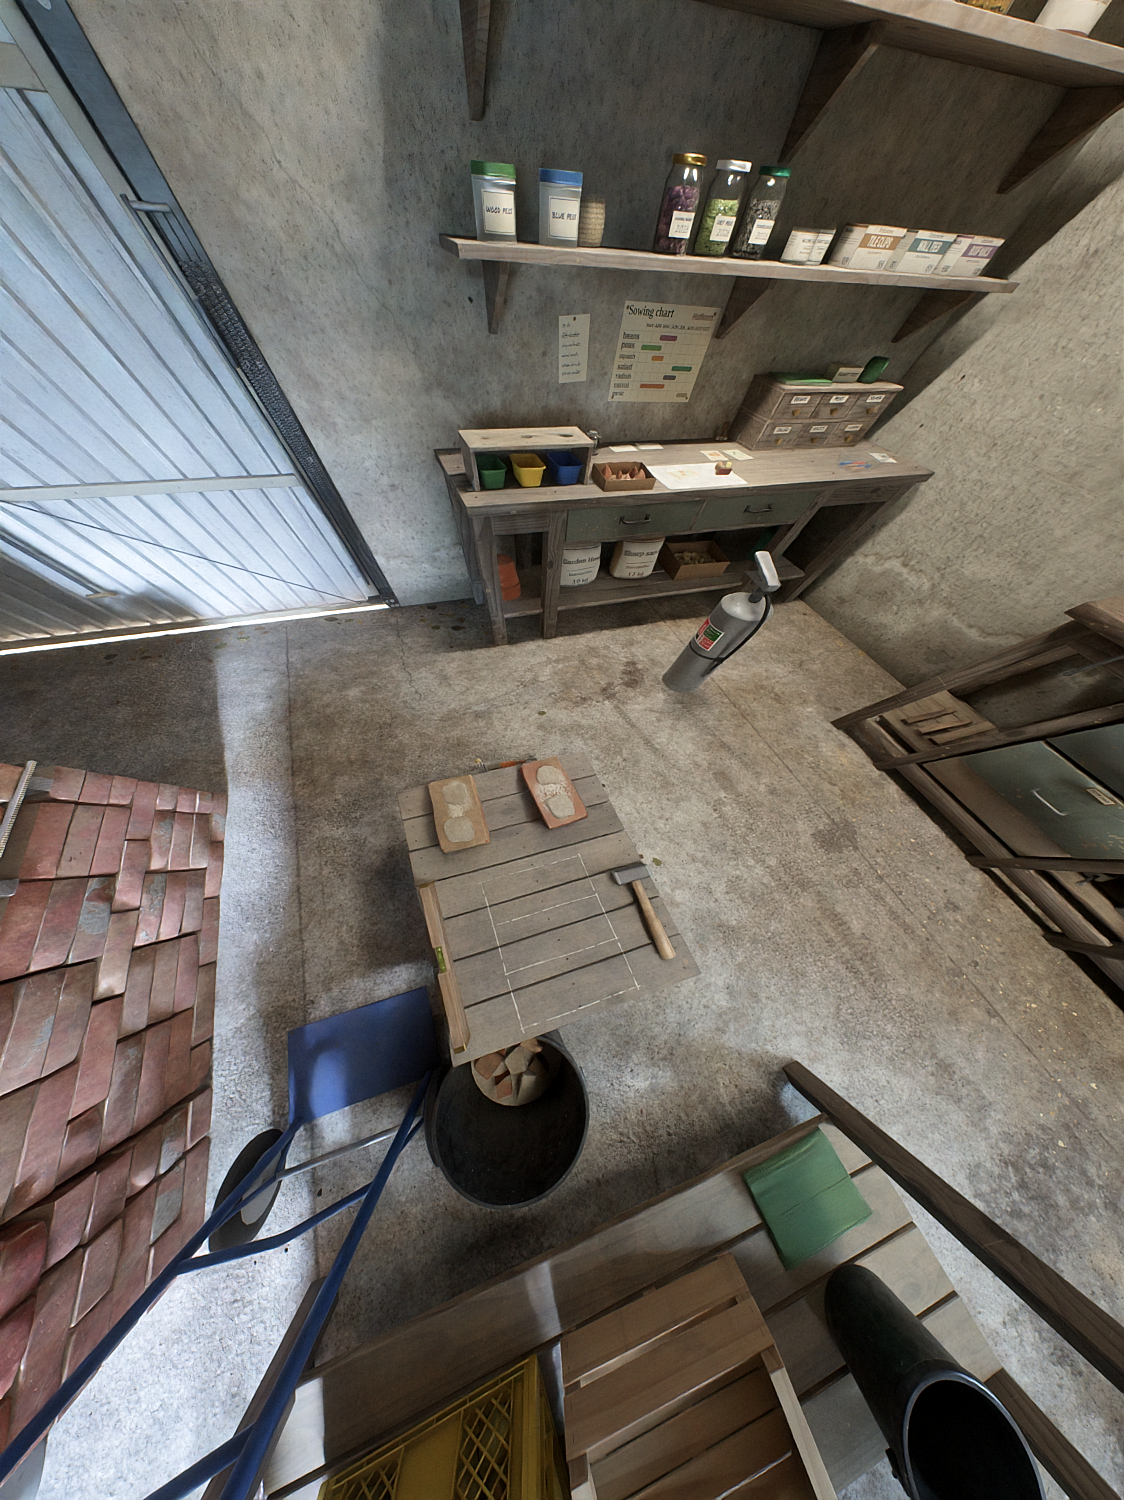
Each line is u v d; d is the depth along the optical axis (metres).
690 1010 1.041
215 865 1.147
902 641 1.757
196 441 1.106
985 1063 1.016
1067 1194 0.886
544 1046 0.943
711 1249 0.719
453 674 1.684
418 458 1.265
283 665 1.653
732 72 0.734
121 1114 0.725
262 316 0.879
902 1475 0.515
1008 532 1.320
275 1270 0.757
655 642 1.889
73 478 1.103
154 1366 0.689
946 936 1.191
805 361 1.285
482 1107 0.853
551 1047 0.943
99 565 1.380
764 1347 0.581
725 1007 1.050
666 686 1.724
